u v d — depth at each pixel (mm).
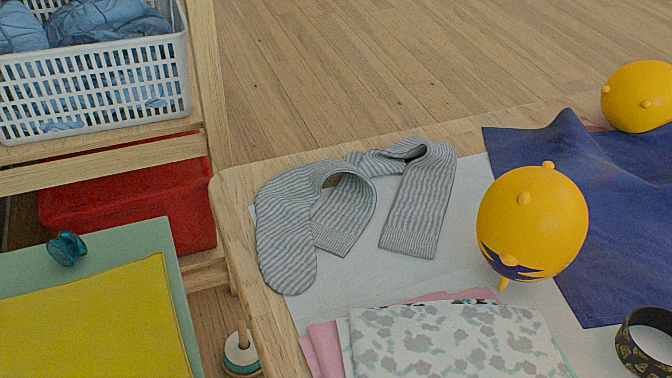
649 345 485
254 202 610
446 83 2291
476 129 734
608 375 462
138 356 748
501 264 488
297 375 457
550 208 451
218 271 1381
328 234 573
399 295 521
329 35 2607
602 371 465
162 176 1261
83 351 746
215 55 997
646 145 711
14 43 1050
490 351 458
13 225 1461
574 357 474
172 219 1291
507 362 451
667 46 2595
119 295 820
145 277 856
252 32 2615
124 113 1132
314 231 576
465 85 2282
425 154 636
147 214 1252
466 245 571
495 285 532
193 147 1116
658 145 707
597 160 626
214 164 1148
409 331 471
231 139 1961
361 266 547
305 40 2563
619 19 2818
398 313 489
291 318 500
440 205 609
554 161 657
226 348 1254
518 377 442
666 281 540
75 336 763
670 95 666
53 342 754
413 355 453
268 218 589
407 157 661
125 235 973
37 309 802
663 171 669
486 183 648
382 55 2466
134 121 1097
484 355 455
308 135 1990
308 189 626
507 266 484
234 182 641
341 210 600
